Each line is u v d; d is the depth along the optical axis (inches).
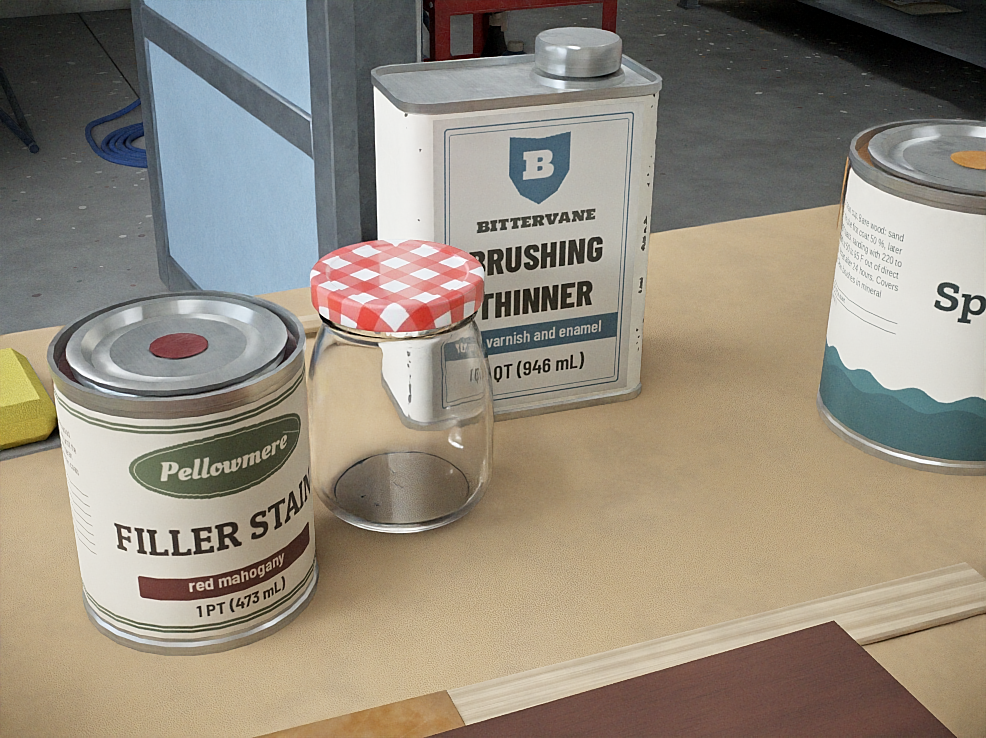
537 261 23.62
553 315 24.20
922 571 20.82
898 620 19.52
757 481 23.05
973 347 22.25
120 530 18.11
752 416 25.04
